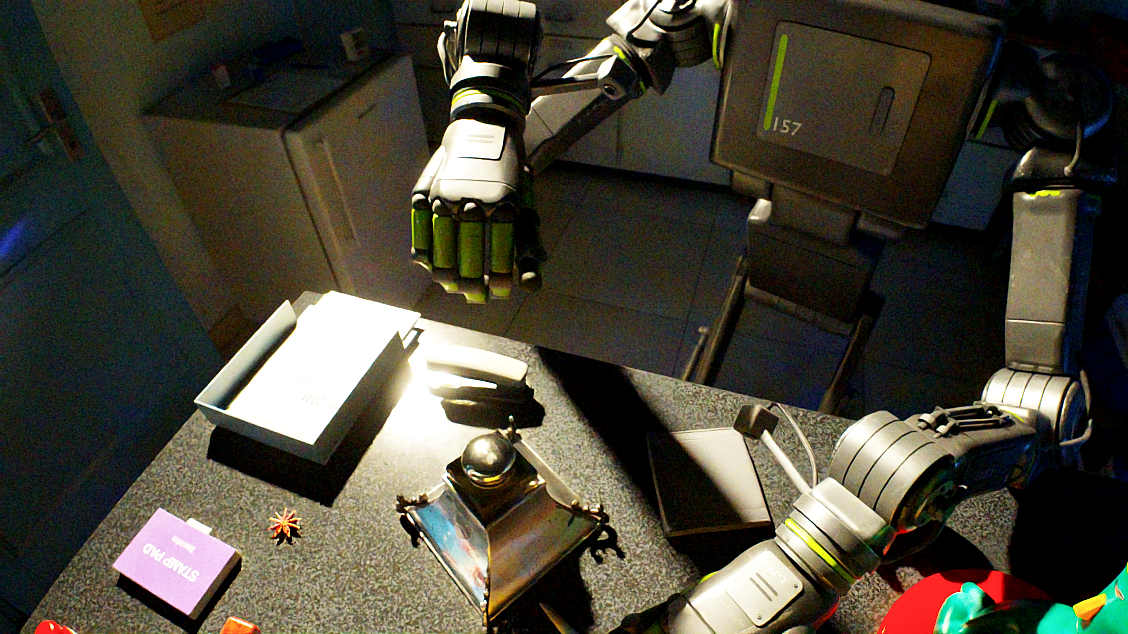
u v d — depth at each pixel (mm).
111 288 1434
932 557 516
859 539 349
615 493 578
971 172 2136
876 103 601
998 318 2040
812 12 585
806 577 359
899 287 2173
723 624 353
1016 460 456
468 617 495
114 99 1446
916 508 345
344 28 2267
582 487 584
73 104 1221
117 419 1521
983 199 2187
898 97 584
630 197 2648
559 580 518
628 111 2453
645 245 2391
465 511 504
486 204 391
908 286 2176
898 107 590
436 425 642
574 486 585
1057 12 2010
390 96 1697
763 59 645
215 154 1521
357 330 728
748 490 562
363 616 496
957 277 2208
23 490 1270
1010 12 1882
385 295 1901
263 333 694
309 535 551
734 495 559
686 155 2503
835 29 582
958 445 384
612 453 611
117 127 1475
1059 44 1727
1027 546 516
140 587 507
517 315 2112
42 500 1327
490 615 493
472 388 668
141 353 1558
